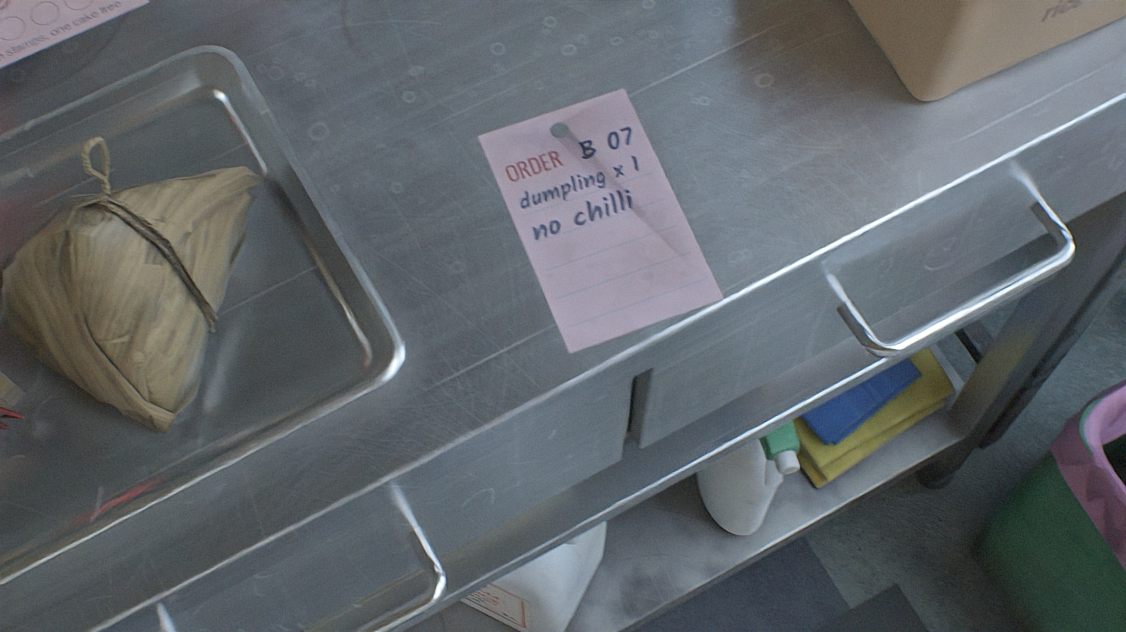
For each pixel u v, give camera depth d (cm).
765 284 67.7
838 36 73.0
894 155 70.3
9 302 63.4
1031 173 75.4
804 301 73.9
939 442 133.6
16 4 73.2
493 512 76.6
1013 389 126.0
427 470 65.2
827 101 71.5
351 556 70.9
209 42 72.5
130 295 59.9
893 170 70.0
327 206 67.1
